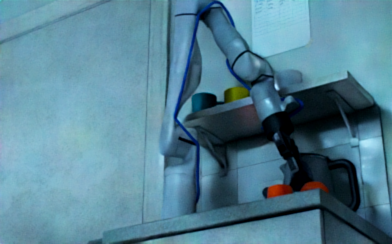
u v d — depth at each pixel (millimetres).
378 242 1843
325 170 1970
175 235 1794
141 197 2490
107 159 2642
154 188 2457
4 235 2793
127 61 2771
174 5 2747
